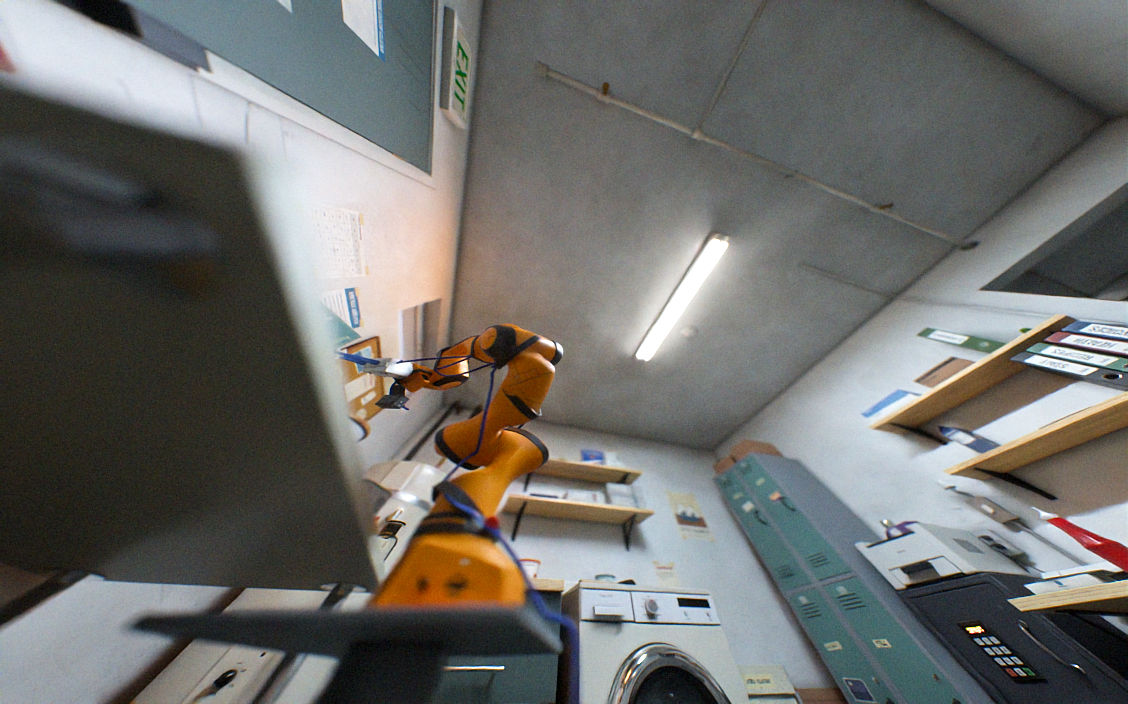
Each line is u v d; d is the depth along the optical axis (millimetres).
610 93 1130
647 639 889
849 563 1251
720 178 1384
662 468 2424
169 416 214
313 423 222
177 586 721
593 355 2095
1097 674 744
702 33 1079
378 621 204
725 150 1313
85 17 333
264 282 146
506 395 526
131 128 107
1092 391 1065
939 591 1035
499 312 1850
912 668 987
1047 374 1173
